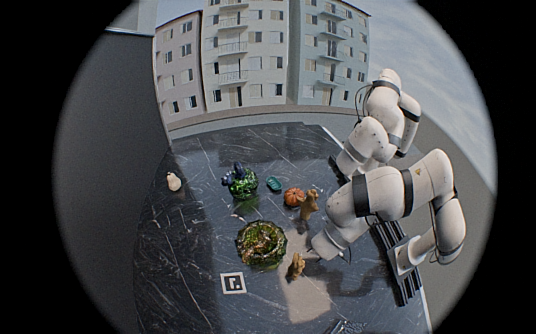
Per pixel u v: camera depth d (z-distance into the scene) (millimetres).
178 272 354
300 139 975
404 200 169
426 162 139
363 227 252
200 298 300
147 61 397
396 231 449
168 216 524
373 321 186
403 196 169
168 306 227
